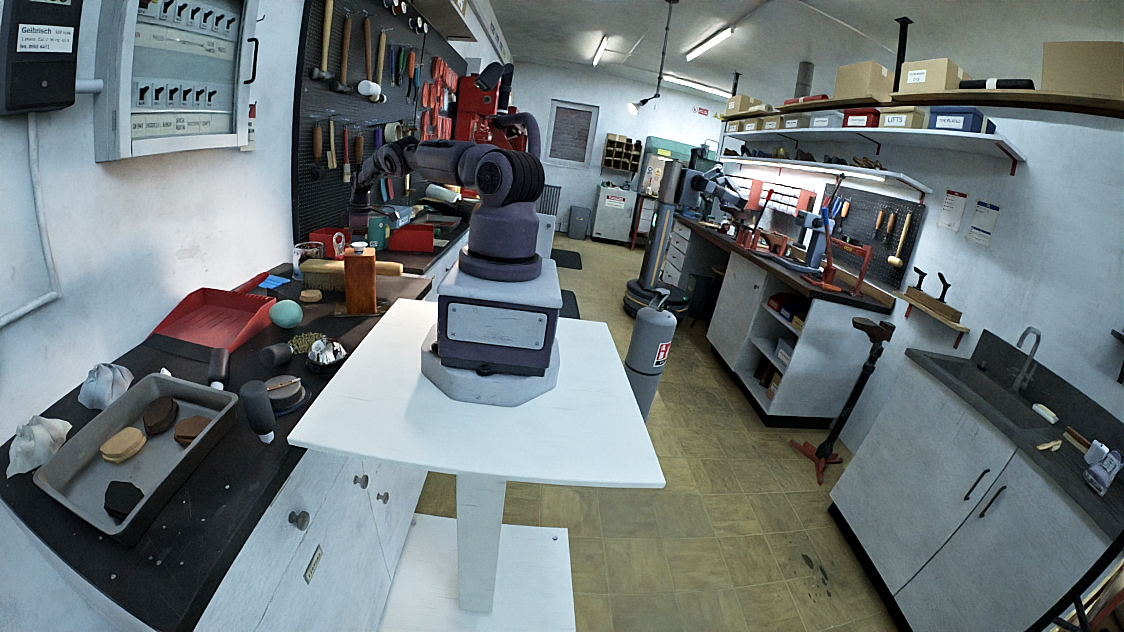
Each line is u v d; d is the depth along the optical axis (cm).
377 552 82.9
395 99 162.2
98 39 27.6
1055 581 33.8
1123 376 39.7
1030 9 60.3
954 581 67.8
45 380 31.1
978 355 111.4
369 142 147.5
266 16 68.4
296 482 47.1
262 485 36.9
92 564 18.5
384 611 90.4
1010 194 93.9
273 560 39.4
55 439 26.5
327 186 122.5
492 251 53.5
